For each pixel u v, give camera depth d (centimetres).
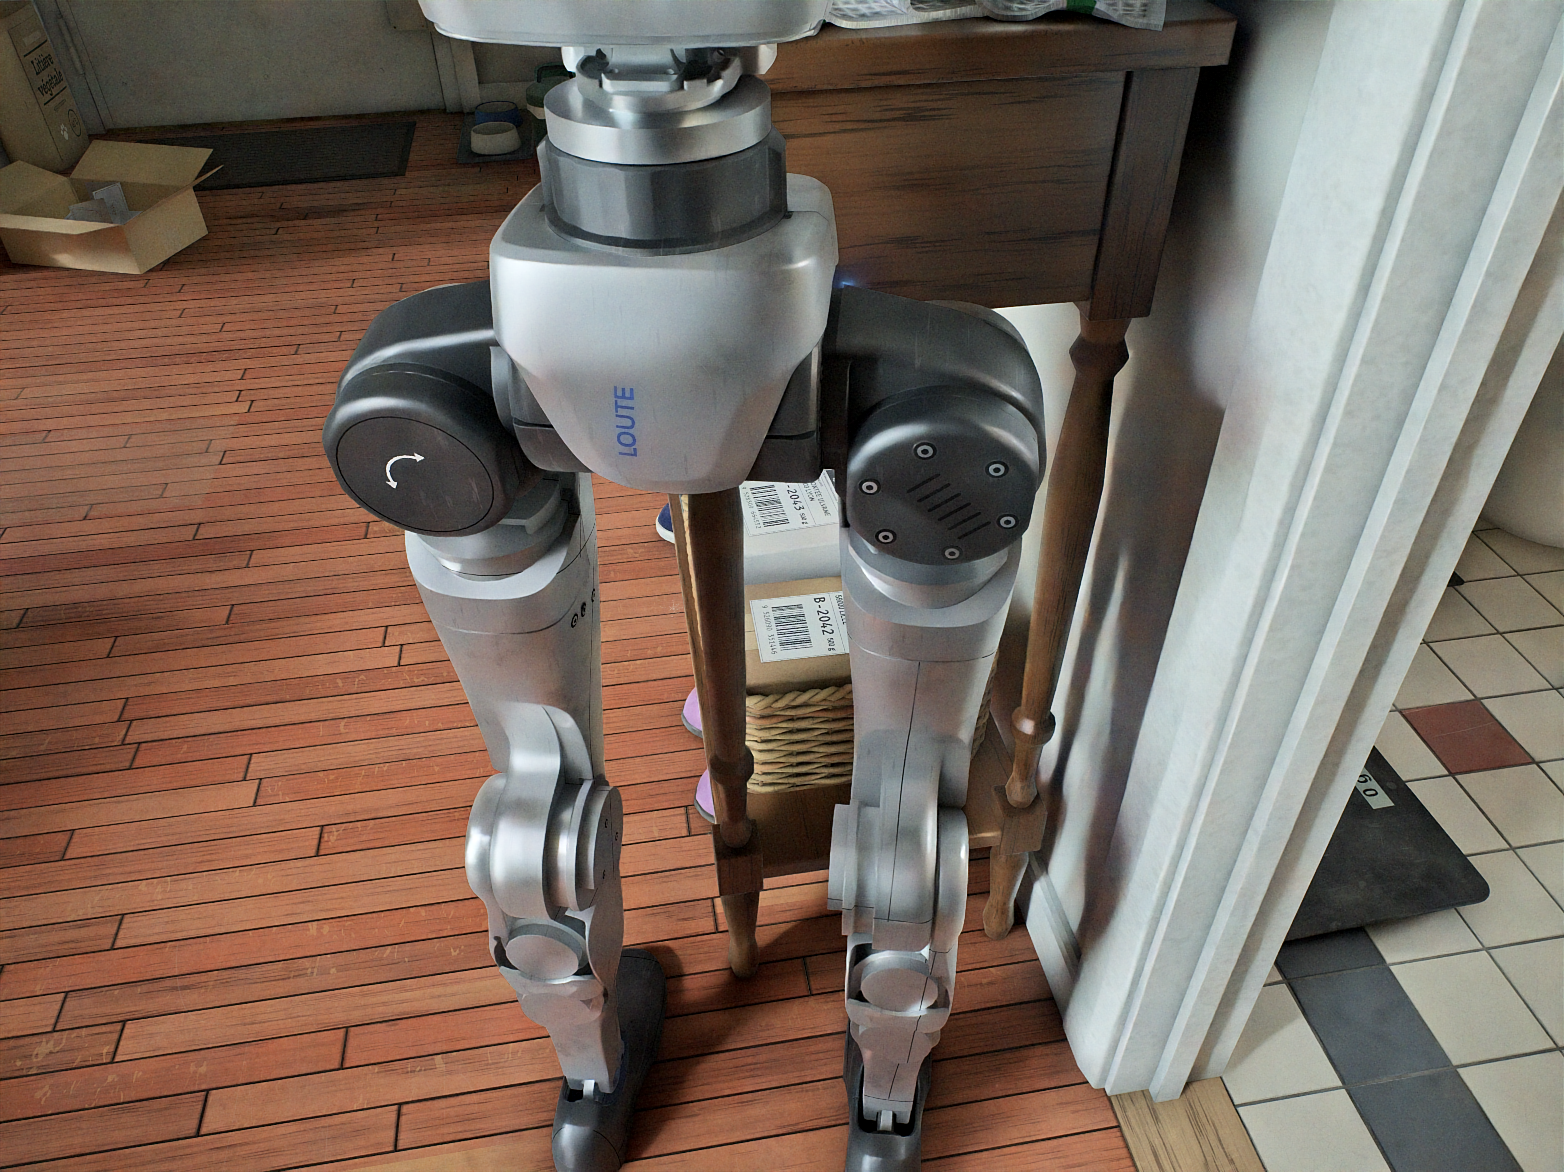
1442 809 117.8
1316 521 57.1
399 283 224.8
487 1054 98.1
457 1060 97.7
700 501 69.4
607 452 45.9
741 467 46.6
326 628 142.7
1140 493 75.5
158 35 291.1
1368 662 64.7
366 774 123.5
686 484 47.1
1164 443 71.2
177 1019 101.0
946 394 46.0
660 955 105.5
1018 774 92.2
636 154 39.4
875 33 52.6
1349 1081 95.2
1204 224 63.4
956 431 45.1
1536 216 46.7
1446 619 141.3
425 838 116.5
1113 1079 92.7
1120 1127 92.6
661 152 39.4
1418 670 134.2
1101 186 60.7
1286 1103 93.8
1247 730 66.8
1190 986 84.5
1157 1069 92.4
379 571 151.7
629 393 43.8
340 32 297.4
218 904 110.5
